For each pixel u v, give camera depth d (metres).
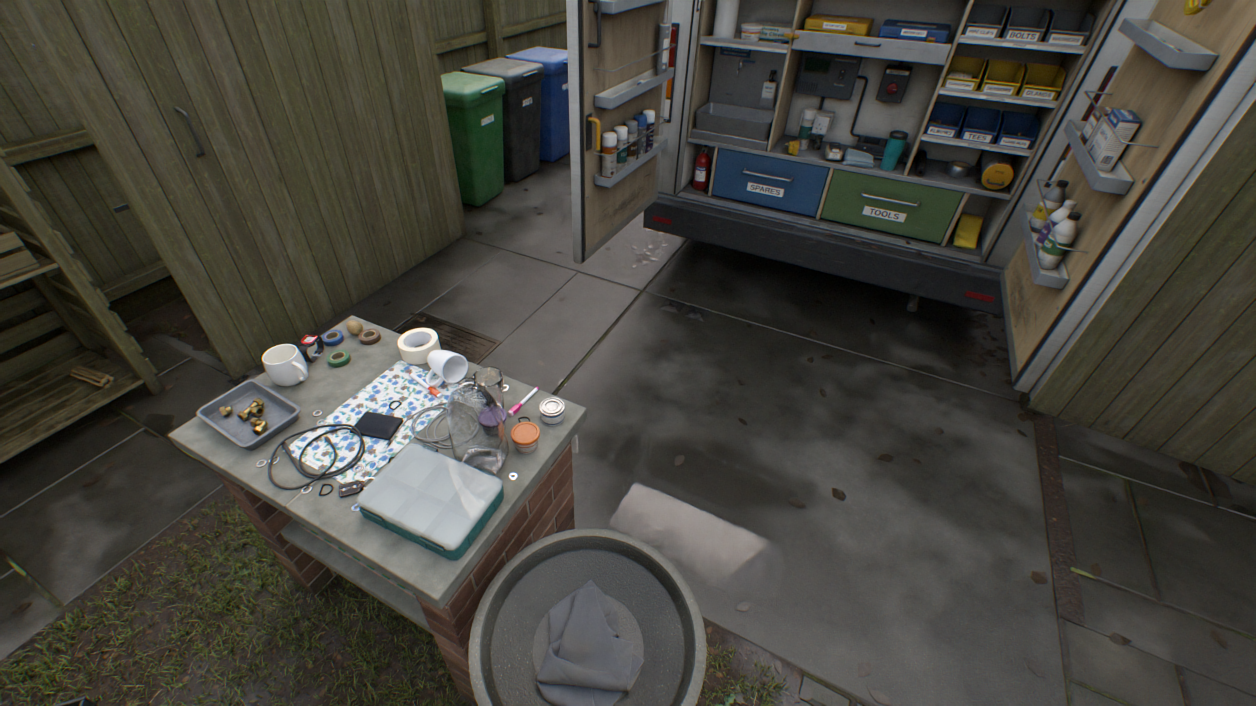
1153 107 1.536
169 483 2.208
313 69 2.465
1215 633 1.796
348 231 2.911
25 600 1.832
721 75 2.977
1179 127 1.366
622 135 2.303
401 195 3.157
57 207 2.620
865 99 2.794
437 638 1.361
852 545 2.031
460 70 4.242
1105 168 1.653
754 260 3.673
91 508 2.113
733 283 3.443
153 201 2.073
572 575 1.242
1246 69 1.226
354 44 2.604
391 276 3.284
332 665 1.689
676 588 1.177
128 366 2.755
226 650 1.718
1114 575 1.954
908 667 1.705
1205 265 1.921
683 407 2.581
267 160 2.408
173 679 1.651
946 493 2.219
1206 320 2.000
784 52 2.561
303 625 1.781
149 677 1.656
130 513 2.098
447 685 1.650
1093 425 2.409
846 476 2.279
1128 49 1.873
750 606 1.848
